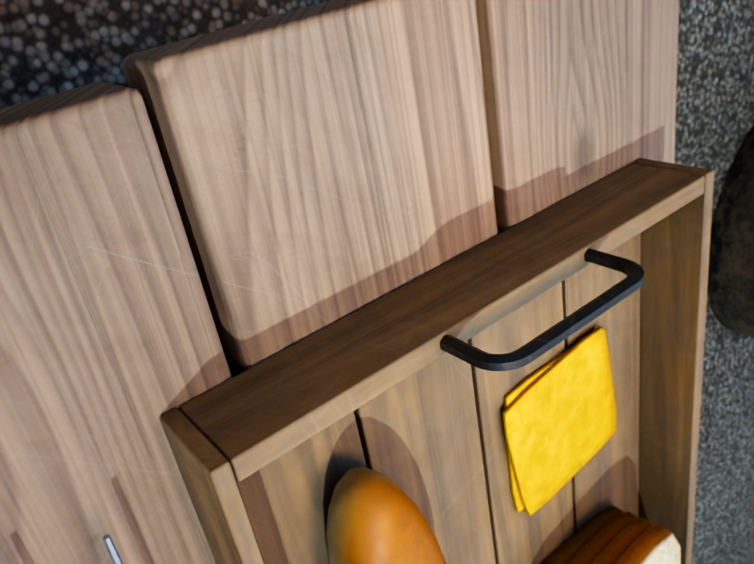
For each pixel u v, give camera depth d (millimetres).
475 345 351
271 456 243
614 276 409
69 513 253
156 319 252
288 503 305
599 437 439
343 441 314
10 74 868
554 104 348
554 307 382
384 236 306
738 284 2032
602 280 403
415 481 352
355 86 276
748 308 2058
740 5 1809
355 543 289
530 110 339
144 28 947
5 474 235
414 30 285
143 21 944
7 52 859
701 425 2390
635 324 439
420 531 298
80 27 900
